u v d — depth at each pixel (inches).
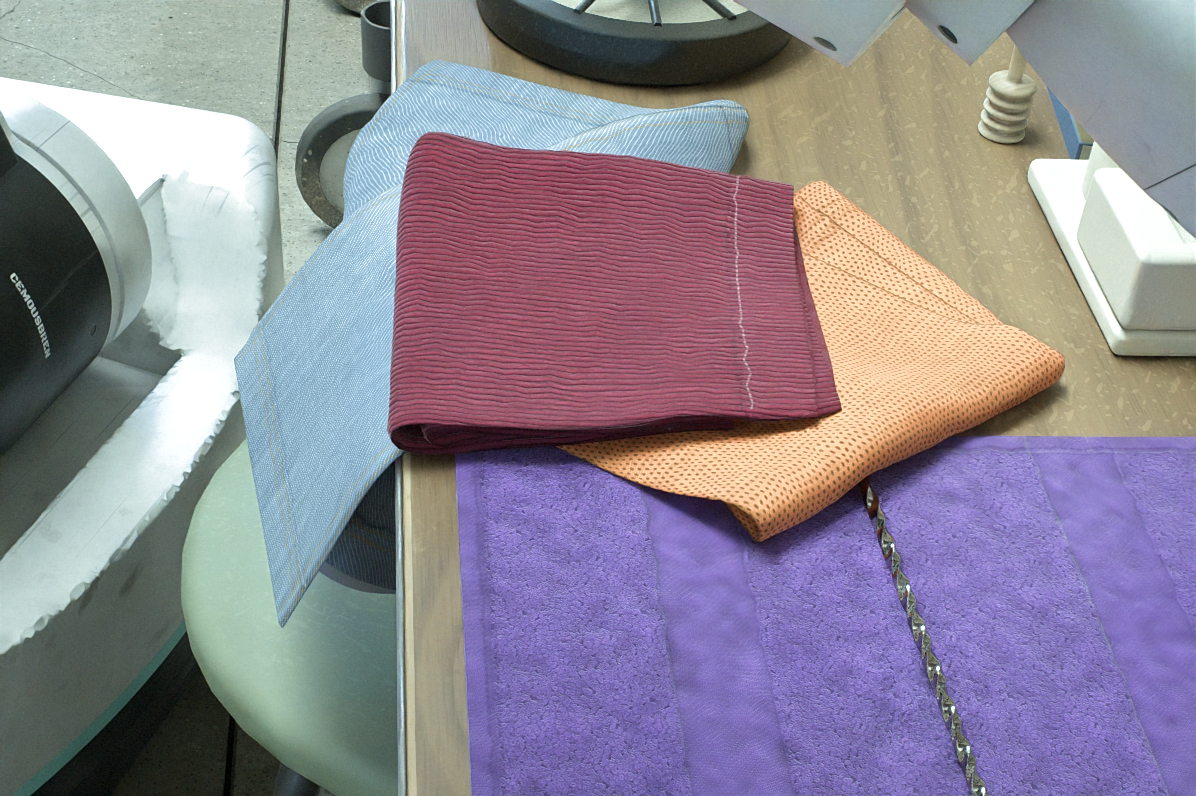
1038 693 23.07
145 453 39.48
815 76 34.73
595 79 33.91
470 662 22.68
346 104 65.36
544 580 23.85
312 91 76.26
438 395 25.48
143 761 49.60
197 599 32.73
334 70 77.68
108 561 37.03
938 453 26.42
